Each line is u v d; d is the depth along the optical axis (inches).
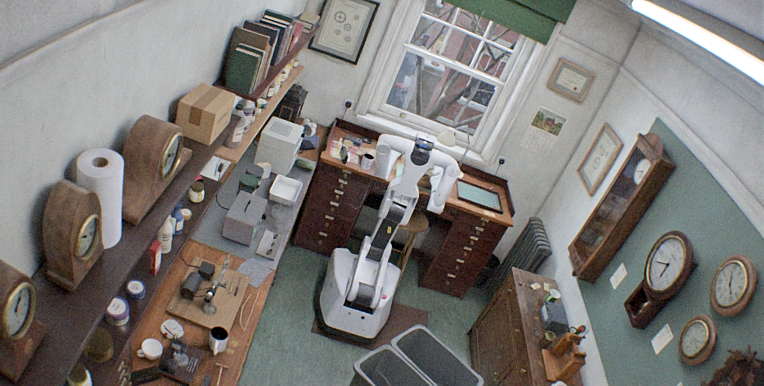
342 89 159.00
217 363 76.41
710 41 34.81
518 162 168.57
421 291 168.22
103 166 41.15
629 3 51.51
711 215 87.11
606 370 103.01
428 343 104.55
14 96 26.74
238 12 79.05
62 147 36.91
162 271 60.27
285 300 142.07
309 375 122.33
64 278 36.08
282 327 132.92
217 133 67.15
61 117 35.11
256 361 119.52
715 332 70.88
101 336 45.91
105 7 35.78
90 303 37.01
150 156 48.07
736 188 82.18
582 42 145.67
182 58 61.49
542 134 162.57
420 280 169.15
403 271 173.94
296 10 133.54
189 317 81.75
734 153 85.45
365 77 156.57
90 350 43.67
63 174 38.52
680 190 100.62
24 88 27.79
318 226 158.94
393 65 158.20
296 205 123.68
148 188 48.59
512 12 141.64
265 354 122.64
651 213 109.50
